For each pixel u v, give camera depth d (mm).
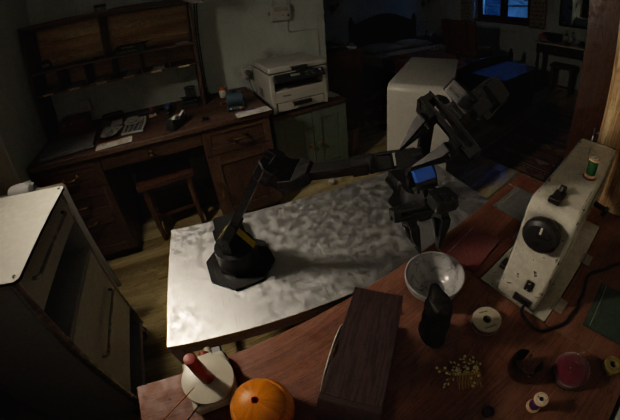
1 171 843
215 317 598
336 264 789
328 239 890
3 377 319
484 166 2282
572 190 454
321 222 970
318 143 2191
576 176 491
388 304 432
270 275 748
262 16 2183
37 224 531
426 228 910
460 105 433
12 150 908
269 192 1874
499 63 3529
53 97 1435
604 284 465
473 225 751
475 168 2269
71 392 437
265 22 2208
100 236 1276
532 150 2417
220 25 2019
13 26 1051
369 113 3526
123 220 1344
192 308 614
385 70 4040
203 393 315
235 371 390
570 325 406
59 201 686
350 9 4531
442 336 423
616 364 285
